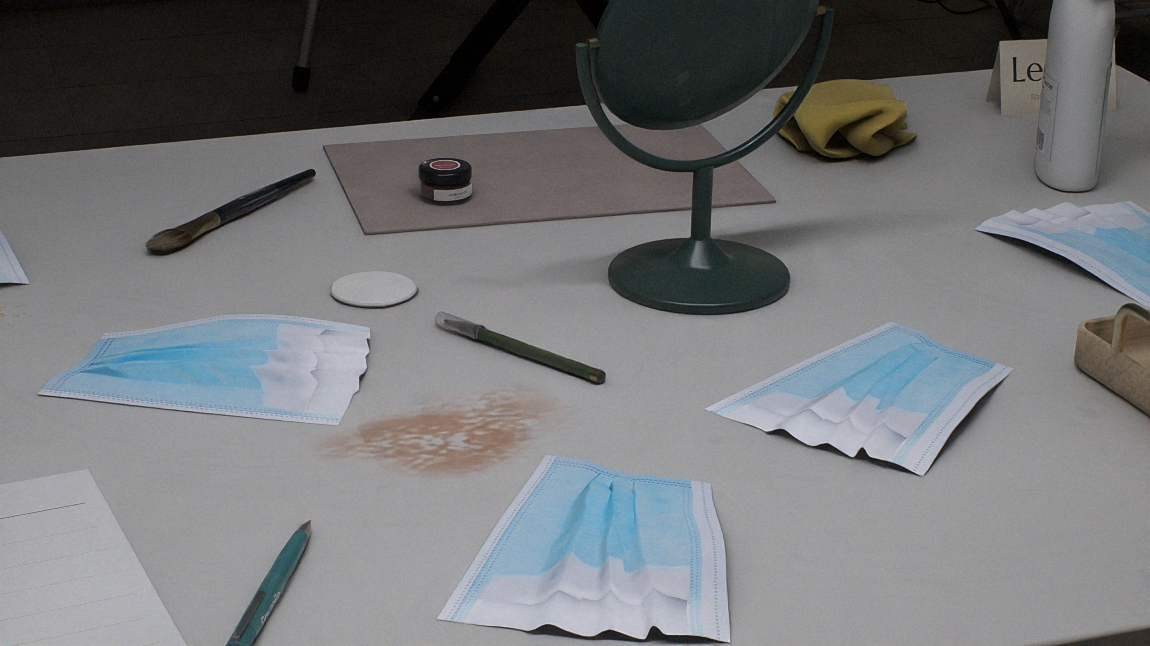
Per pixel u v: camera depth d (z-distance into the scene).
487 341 1.338
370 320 1.374
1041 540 1.126
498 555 1.102
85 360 1.310
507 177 1.614
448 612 1.051
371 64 4.506
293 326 1.338
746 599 1.067
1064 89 1.584
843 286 1.438
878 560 1.104
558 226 1.531
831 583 1.082
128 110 4.202
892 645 1.030
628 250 1.469
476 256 1.476
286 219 1.535
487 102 4.282
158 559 1.094
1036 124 1.759
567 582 1.065
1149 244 1.491
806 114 1.659
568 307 1.398
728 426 1.243
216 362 1.288
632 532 1.111
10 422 1.233
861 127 1.649
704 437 1.230
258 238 1.501
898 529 1.134
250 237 1.502
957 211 1.571
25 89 4.316
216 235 1.505
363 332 1.343
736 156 1.419
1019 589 1.080
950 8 4.982
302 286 1.423
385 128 1.724
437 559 1.098
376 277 1.429
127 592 1.062
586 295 1.417
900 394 1.259
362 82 4.392
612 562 1.079
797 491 1.171
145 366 1.287
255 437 1.221
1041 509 1.157
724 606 1.050
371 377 1.296
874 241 1.514
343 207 1.559
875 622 1.049
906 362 1.302
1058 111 1.594
